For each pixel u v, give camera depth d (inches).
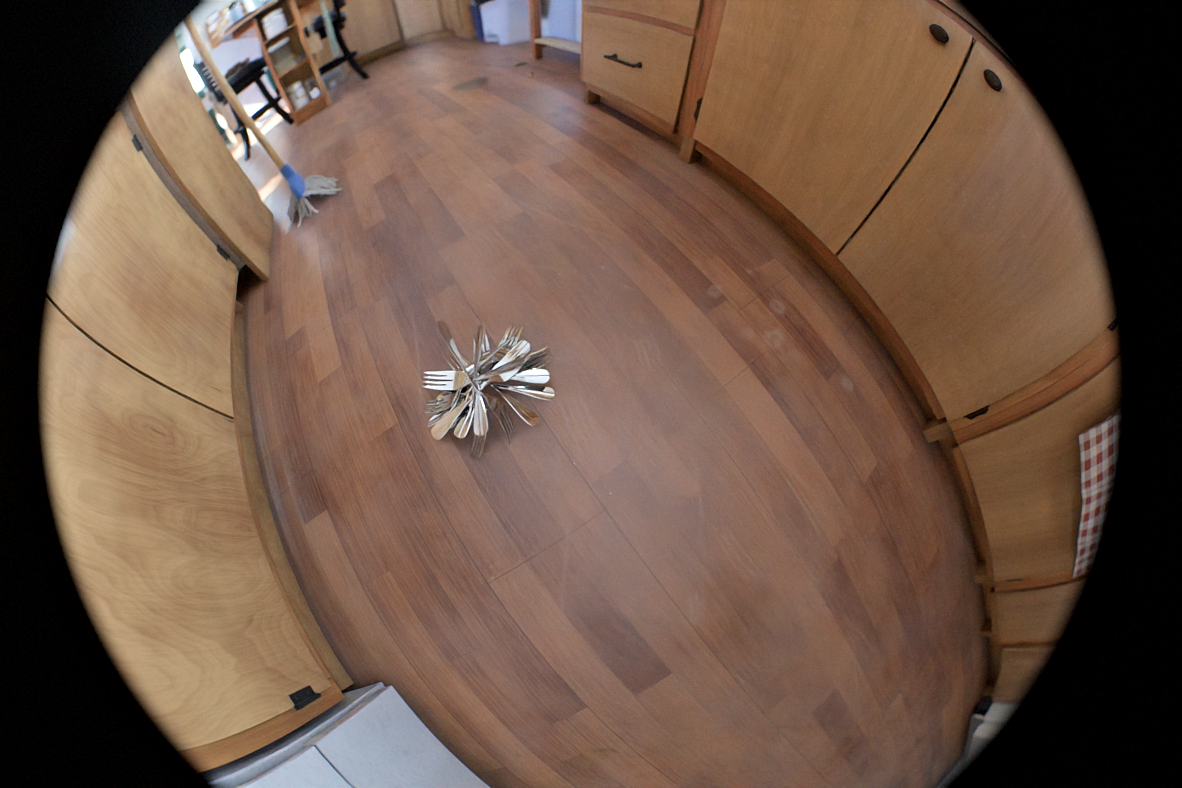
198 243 12.11
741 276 22.96
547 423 18.93
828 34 7.67
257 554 10.32
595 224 24.31
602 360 20.31
